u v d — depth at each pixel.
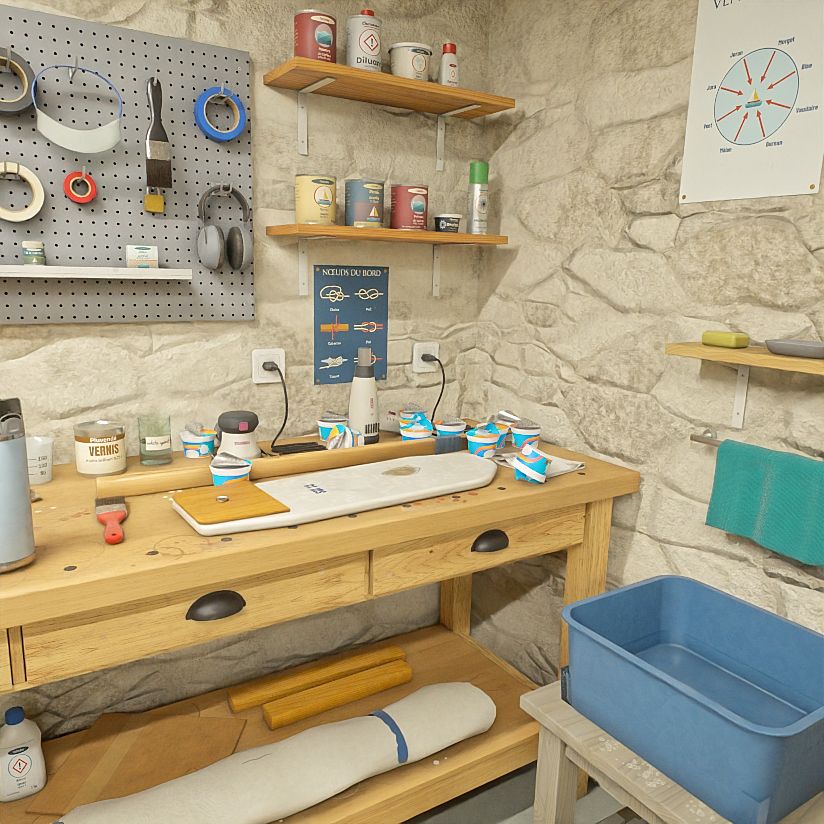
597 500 1.671
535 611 2.065
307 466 1.586
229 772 1.423
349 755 1.507
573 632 1.343
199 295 1.684
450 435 1.805
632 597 1.489
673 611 1.551
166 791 1.366
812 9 1.268
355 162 1.861
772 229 1.369
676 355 1.579
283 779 1.423
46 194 1.475
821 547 1.276
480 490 1.494
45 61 1.431
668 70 1.531
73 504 1.343
